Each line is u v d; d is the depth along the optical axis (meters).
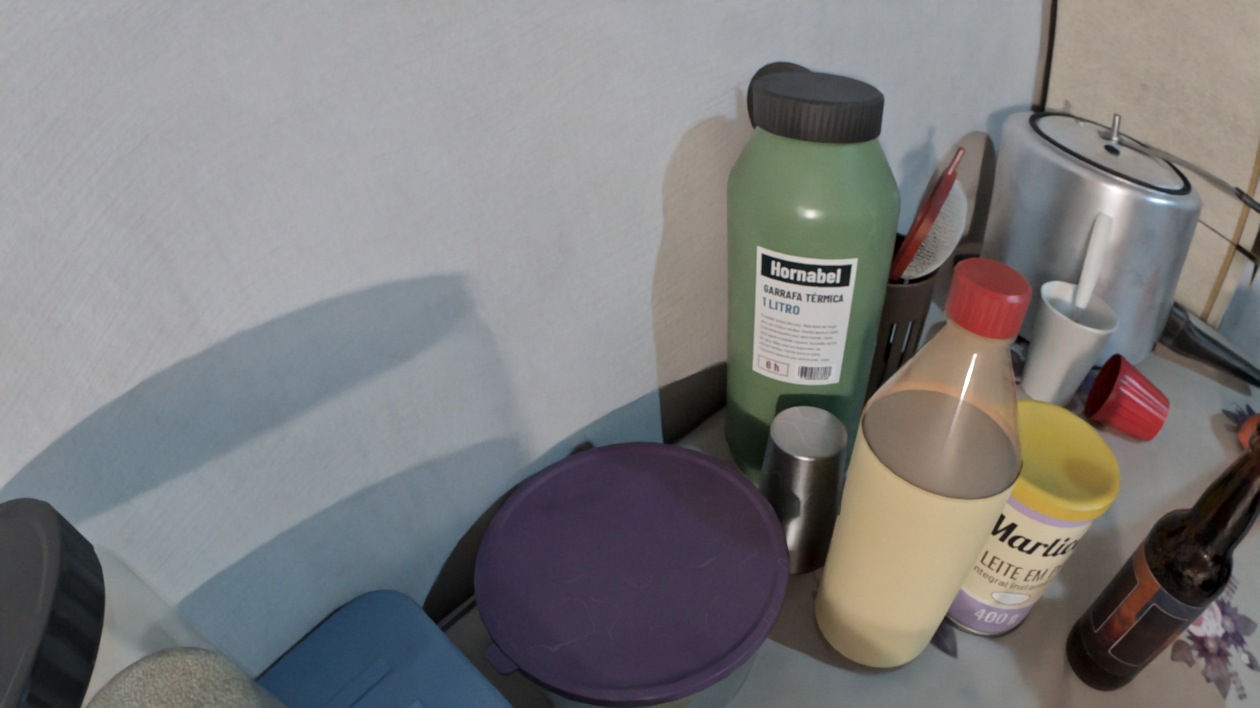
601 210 0.339
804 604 0.461
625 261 0.378
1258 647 0.380
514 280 0.337
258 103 0.188
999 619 0.406
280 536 0.347
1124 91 0.414
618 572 0.385
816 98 0.257
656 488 0.411
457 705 0.341
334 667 0.364
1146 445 0.487
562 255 0.346
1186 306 0.559
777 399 0.428
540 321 0.370
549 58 0.248
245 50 0.167
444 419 0.374
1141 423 0.463
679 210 0.374
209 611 0.342
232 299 0.243
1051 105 0.515
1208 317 0.540
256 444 0.300
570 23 0.238
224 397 0.271
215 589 0.336
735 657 0.347
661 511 0.402
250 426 0.291
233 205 0.214
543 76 0.255
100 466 0.246
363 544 0.394
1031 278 0.505
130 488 0.264
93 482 0.248
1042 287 0.455
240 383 0.273
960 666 0.421
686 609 0.367
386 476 0.373
